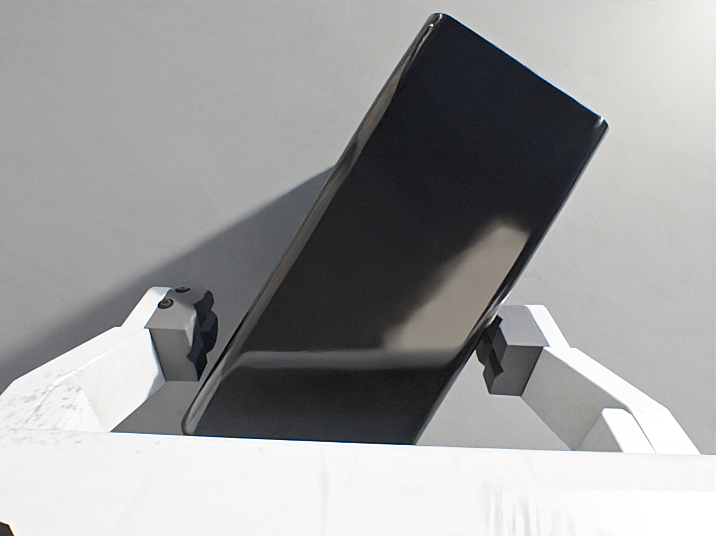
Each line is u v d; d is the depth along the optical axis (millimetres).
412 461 56
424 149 85
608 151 188
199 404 86
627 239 190
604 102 187
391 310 87
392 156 85
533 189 86
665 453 66
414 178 85
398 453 57
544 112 86
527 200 86
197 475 52
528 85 86
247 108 182
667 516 50
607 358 192
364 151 85
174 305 93
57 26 178
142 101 181
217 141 182
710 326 192
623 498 52
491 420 191
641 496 52
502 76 86
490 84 86
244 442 57
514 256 86
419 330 87
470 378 190
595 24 185
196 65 181
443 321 87
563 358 85
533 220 86
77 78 179
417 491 51
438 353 87
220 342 186
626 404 74
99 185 181
